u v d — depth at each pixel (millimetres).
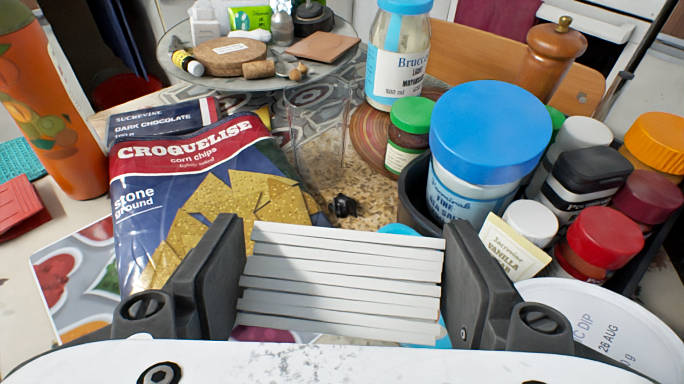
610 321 235
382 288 116
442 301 122
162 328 76
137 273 335
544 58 375
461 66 748
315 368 50
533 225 299
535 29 379
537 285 267
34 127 354
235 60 501
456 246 109
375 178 465
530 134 286
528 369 51
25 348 311
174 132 508
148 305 85
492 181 292
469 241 107
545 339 75
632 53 972
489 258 99
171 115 534
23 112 341
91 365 51
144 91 1535
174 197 391
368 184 457
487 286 90
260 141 453
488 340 88
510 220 302
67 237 391
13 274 360
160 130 510
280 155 448
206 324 94
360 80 631
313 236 122
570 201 315
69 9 1467
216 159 443
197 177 422
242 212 389
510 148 282
